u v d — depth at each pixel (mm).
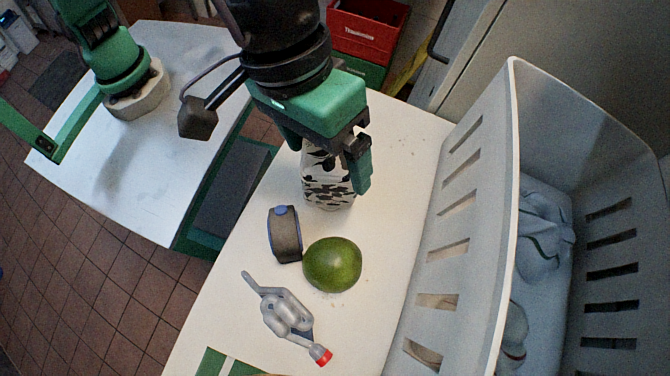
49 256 969
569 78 288
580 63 261
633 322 199
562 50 262
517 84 286
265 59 154
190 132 159
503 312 140
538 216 361
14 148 1184
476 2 335
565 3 212
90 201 389
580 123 283
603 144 288
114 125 464
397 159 412
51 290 898
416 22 1363
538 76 262
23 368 642
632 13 167
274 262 327
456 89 405
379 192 385
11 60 1486
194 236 958
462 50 342
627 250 254
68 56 1615
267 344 283
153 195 414
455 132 376
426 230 349
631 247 248
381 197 382
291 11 132
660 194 218
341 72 181
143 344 911
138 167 432
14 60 1528
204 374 254
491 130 253
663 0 128
